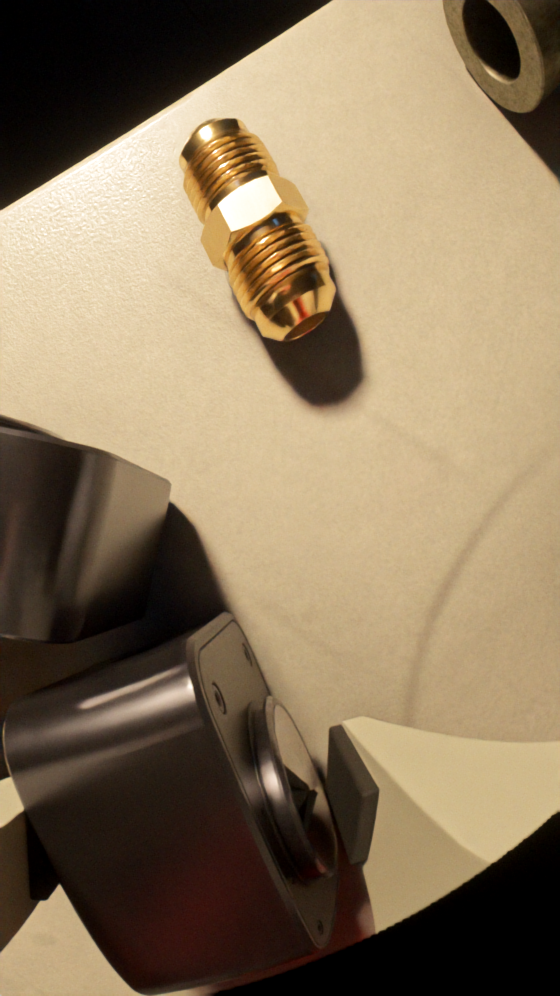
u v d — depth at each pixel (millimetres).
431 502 85
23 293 132
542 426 82
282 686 79
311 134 125
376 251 109
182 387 112
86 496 68
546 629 63
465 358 94
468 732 59
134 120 1182
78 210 137
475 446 86
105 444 112
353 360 102
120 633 94
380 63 126
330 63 130
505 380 89
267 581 90
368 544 86
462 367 93
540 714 53
